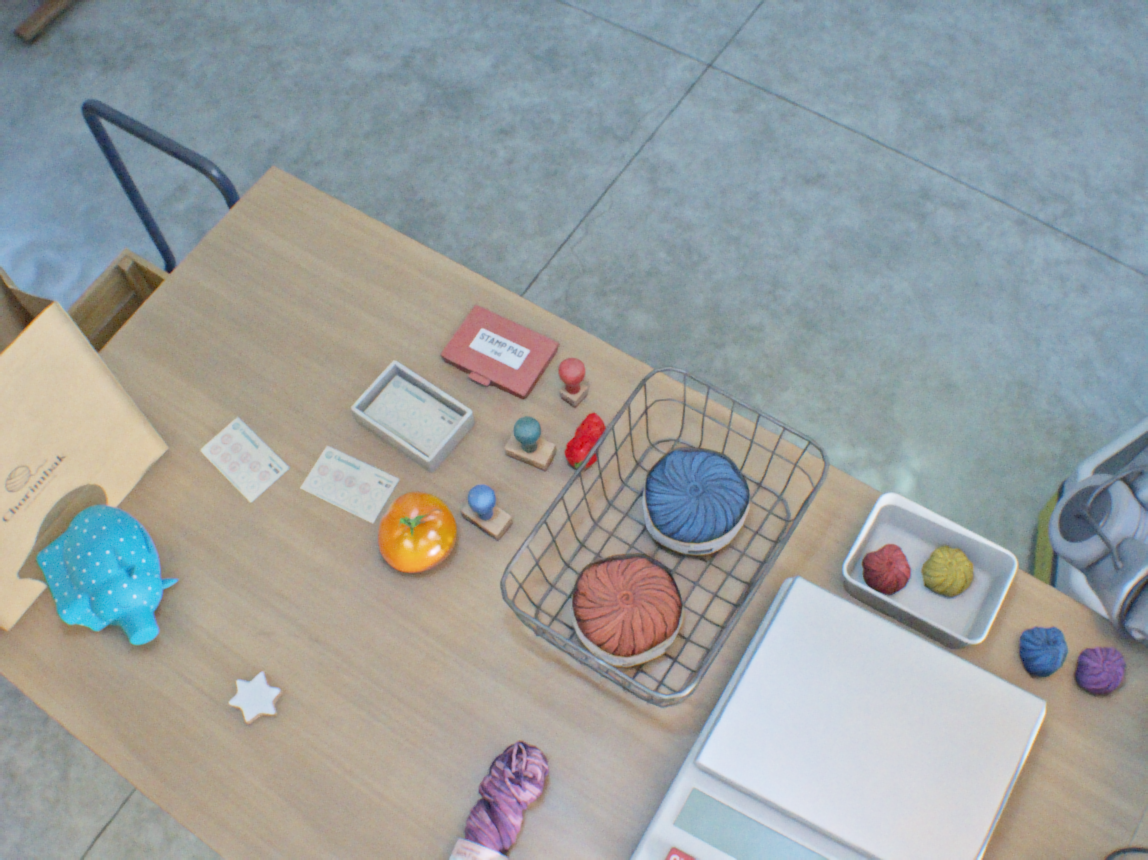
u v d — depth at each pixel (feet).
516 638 3.696
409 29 9.043
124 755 3.550
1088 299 7.641
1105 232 7.896
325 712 3.603
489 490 3.705
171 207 8.311
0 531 3.471
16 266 8.138
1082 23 8.874
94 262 8.114
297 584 3.806
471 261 7.961
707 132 8.417
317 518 3.914
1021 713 3.223
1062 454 7.115
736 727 3.250
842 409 7.327
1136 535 3.611
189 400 4.148
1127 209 7.986
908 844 3.070
